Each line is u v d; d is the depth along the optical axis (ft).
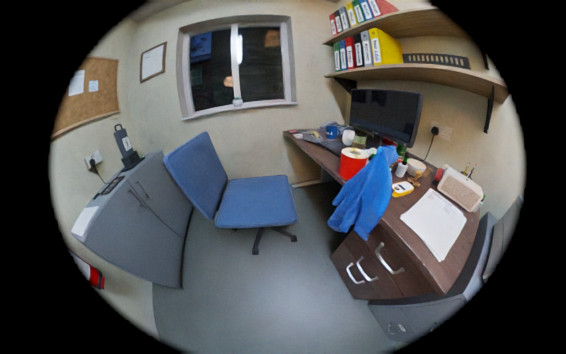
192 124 3.000
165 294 0.926
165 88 2.098
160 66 1.584
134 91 1.612
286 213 2.126
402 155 2.012
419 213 0.854
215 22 1.380
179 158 1.403
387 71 1.474
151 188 1.992
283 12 1.490
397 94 1.502
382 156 0.976
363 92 2.223
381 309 0.687
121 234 0.752
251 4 1.046
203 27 1.438
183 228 2.756
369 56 1.465
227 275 1.992
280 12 1.479
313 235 3.082
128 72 1.063
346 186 1.405
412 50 0.943
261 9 1.287
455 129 1.016
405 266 0.612
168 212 2.378
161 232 1.823
